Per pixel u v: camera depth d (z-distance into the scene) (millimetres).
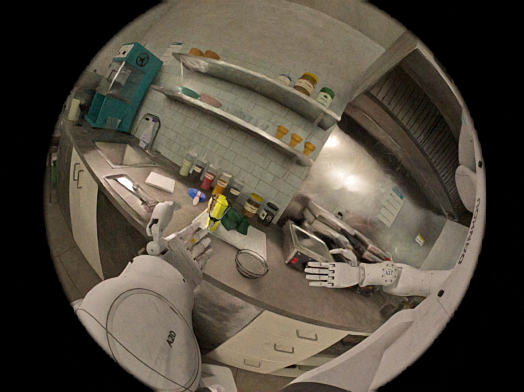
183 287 98
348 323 408
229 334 458
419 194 937
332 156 959
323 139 940
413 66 401
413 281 250
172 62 862
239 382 494
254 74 667
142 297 50
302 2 598
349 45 738
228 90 912
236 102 929
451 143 531
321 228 651
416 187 930
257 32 781
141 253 407
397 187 952
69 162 381
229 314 425
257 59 844
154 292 61
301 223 974
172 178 781
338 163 964
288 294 458
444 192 745
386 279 307
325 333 427
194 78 898
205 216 638
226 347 493
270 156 989
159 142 1018
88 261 514
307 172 991
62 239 433
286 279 538
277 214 1061
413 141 706
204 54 696
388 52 416
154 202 449
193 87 915
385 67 423
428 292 189
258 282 449
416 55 199
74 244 528
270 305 377
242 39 806
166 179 692
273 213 978
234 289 372
